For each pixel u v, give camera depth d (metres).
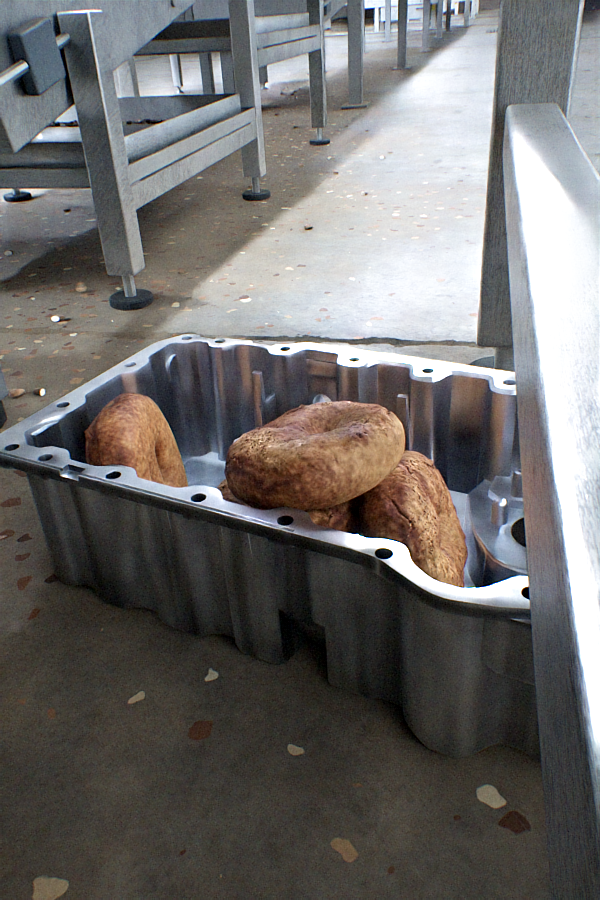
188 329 0.946
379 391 0.565
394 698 0.412
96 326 0.974
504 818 0.359
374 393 0.565
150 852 0.354
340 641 0.406
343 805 0.369
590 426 0.153
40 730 0.419
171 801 0.376
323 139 2.179
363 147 2.089
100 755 0.402
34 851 0.359
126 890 0.340
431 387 0.524
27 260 1.268
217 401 0.617
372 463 0.401
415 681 0.374
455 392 0.536
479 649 0.345
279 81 4.192
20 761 0.402
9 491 0.637
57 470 0.443
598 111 2.397
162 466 0.539
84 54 0.876
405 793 0.373
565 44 0.583
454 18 14.003
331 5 2.511
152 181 1.047
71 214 1.558
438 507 0.476
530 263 0.251
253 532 0.388
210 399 0.629
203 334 0.928
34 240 1.385
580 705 0.096
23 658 0.467
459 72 3.980
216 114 1.331
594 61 3.994
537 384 0.178
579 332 0.195
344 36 9.617
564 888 0.098
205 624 0.464
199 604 0.455
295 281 1.091
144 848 0.356
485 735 0.379
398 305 0.978
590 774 0.088
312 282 1.082
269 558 0.404
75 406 0.515
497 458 0.523
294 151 2.100
